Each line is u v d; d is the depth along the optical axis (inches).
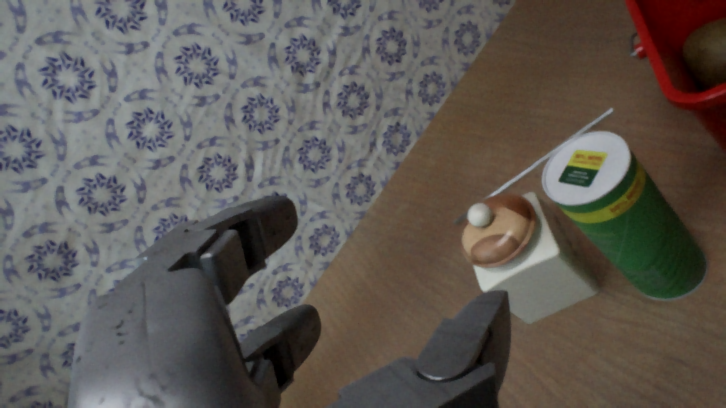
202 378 3.91
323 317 31.62
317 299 33.15
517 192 25.46
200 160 28.25
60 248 26.25
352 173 33.10
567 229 21.05
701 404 15.47
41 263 26.05
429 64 33.44
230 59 27.44
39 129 24.32
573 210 14.46
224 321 4.75
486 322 5.57
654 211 14.65
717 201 18.30
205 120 27.75
